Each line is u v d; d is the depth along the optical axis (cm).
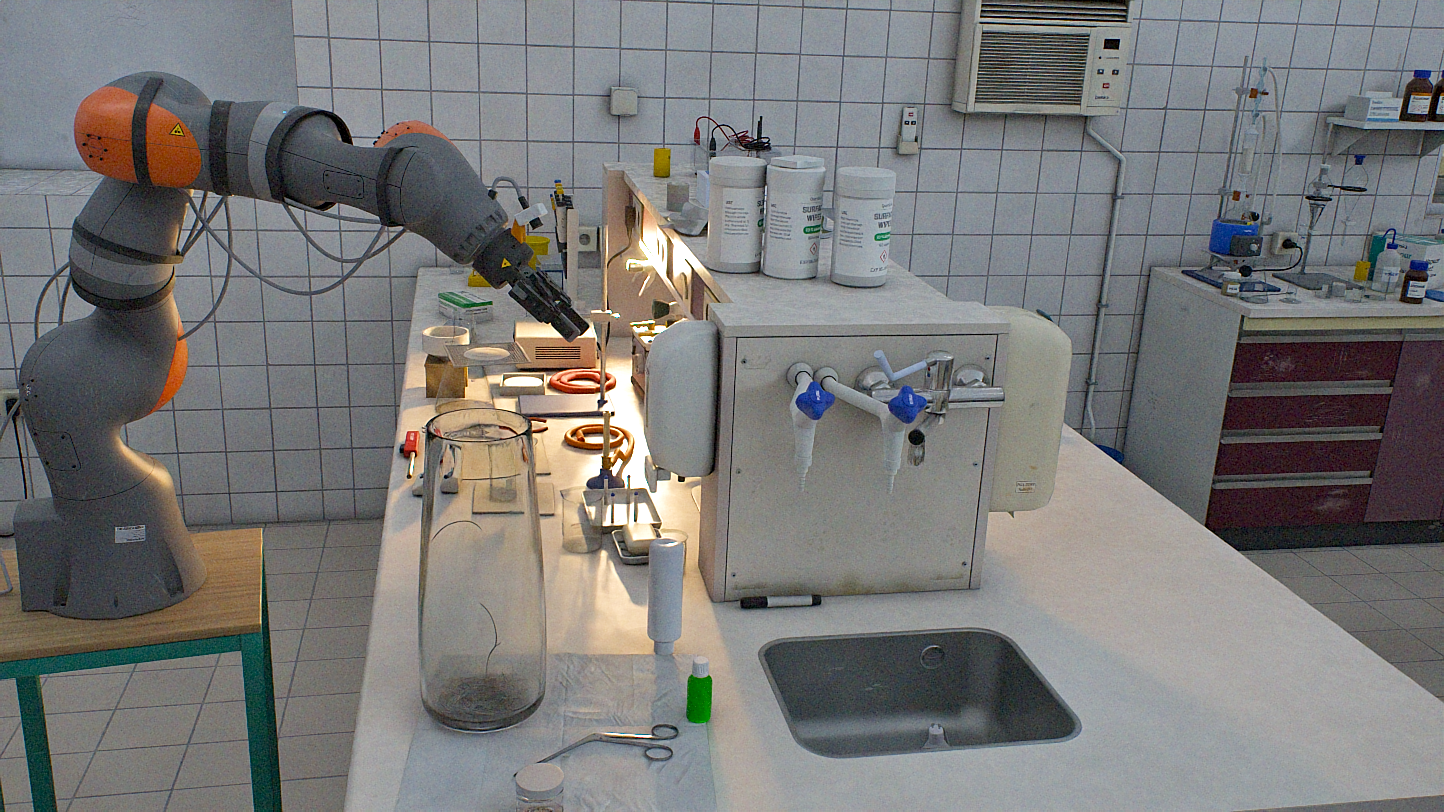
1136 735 171.3
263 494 437.4
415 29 399.7
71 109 434.7
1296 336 423.3
